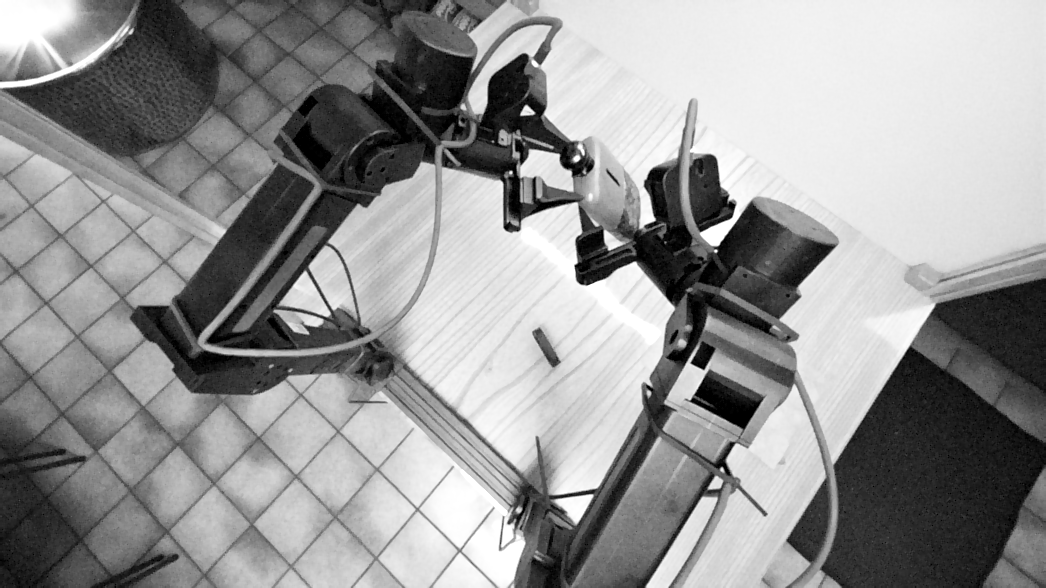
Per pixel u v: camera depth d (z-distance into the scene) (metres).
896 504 1.440
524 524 0.558
